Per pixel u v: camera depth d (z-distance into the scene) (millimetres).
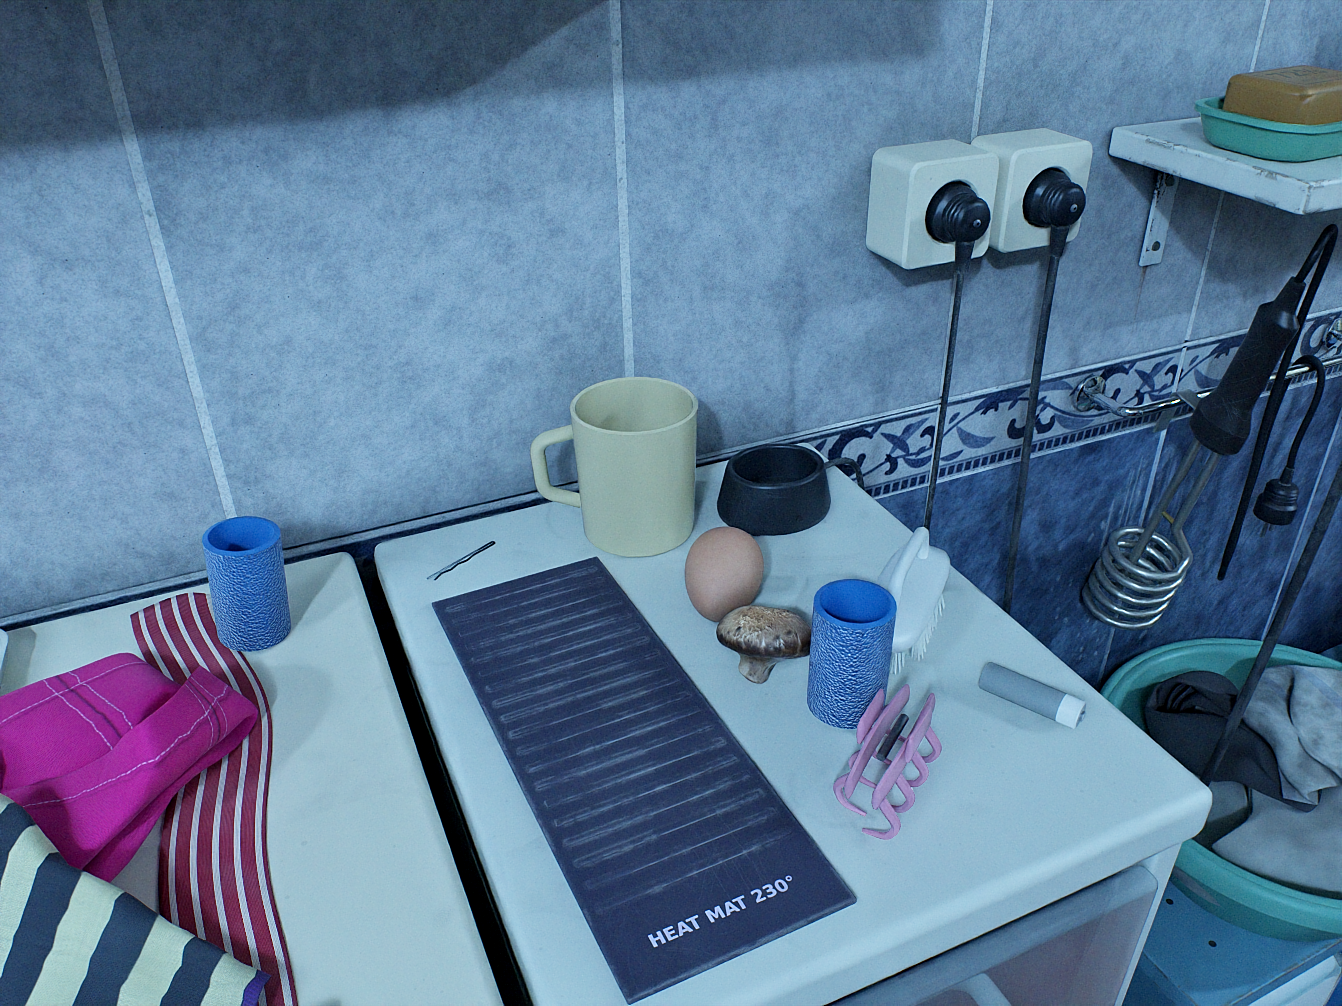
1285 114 642
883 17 631
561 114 581
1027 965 600
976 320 778
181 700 451
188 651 557
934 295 751
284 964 397
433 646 560
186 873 432
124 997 374
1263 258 877
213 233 537
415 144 557
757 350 711
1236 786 929
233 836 451
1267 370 766
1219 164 666
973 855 438
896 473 820
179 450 583
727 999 386
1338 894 852
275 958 399
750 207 656
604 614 577
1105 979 541
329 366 595
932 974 556
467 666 541
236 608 539
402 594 600
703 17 587
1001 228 691
